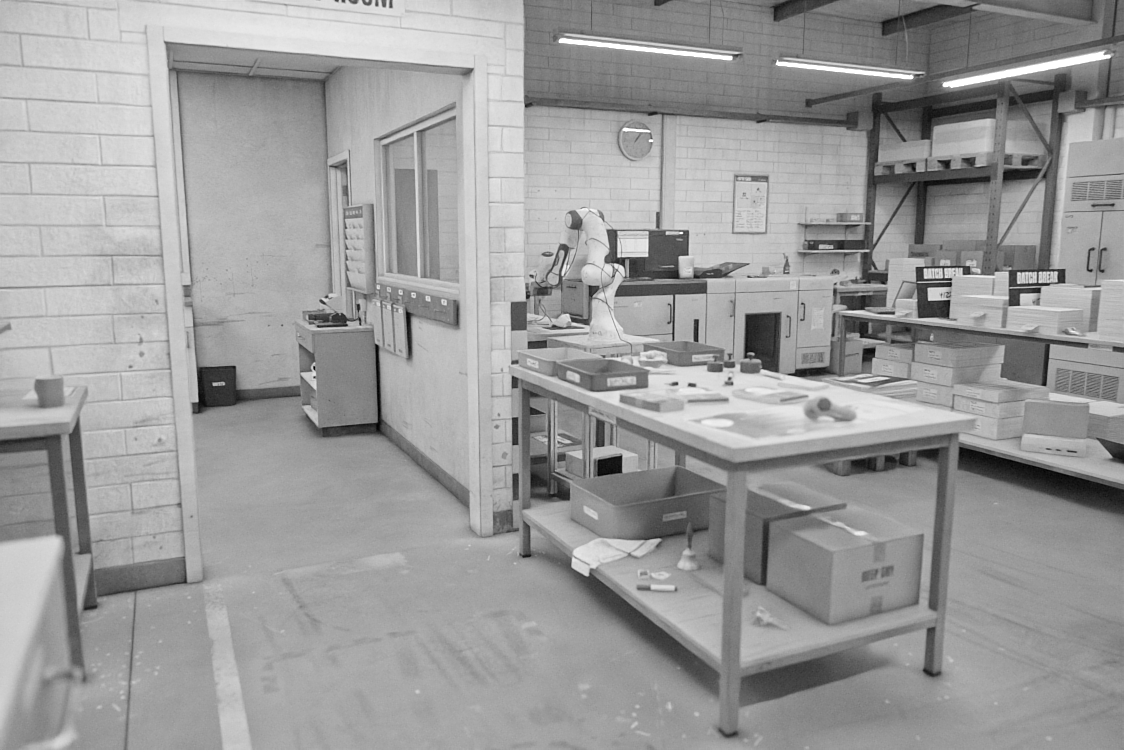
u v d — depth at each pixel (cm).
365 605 325.8
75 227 312.6
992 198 838.4
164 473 337.6
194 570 346.6
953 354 531.0
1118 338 423.0
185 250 695.6
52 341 314.7
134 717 249.9
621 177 859.2
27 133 302.2
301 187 731.1
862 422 252.0
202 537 399.4
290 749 234.3
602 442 481.9
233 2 323.6
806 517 287.1
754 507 297.4
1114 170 620.6
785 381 314.2
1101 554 378.0
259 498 458.9
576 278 854.3
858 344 870.9
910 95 1003.5
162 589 340.6
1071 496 462.3
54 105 304.3
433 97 452.0
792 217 956.6
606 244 436.1
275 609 322.3
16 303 308.2
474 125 370.0
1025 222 909.3
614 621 312.2
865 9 916.9
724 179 911.1
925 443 256.3
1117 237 621.9
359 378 603.3
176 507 341.4
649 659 284.2
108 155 313.6
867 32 963.3
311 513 434.0
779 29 913.0
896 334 998.1
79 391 302.6
